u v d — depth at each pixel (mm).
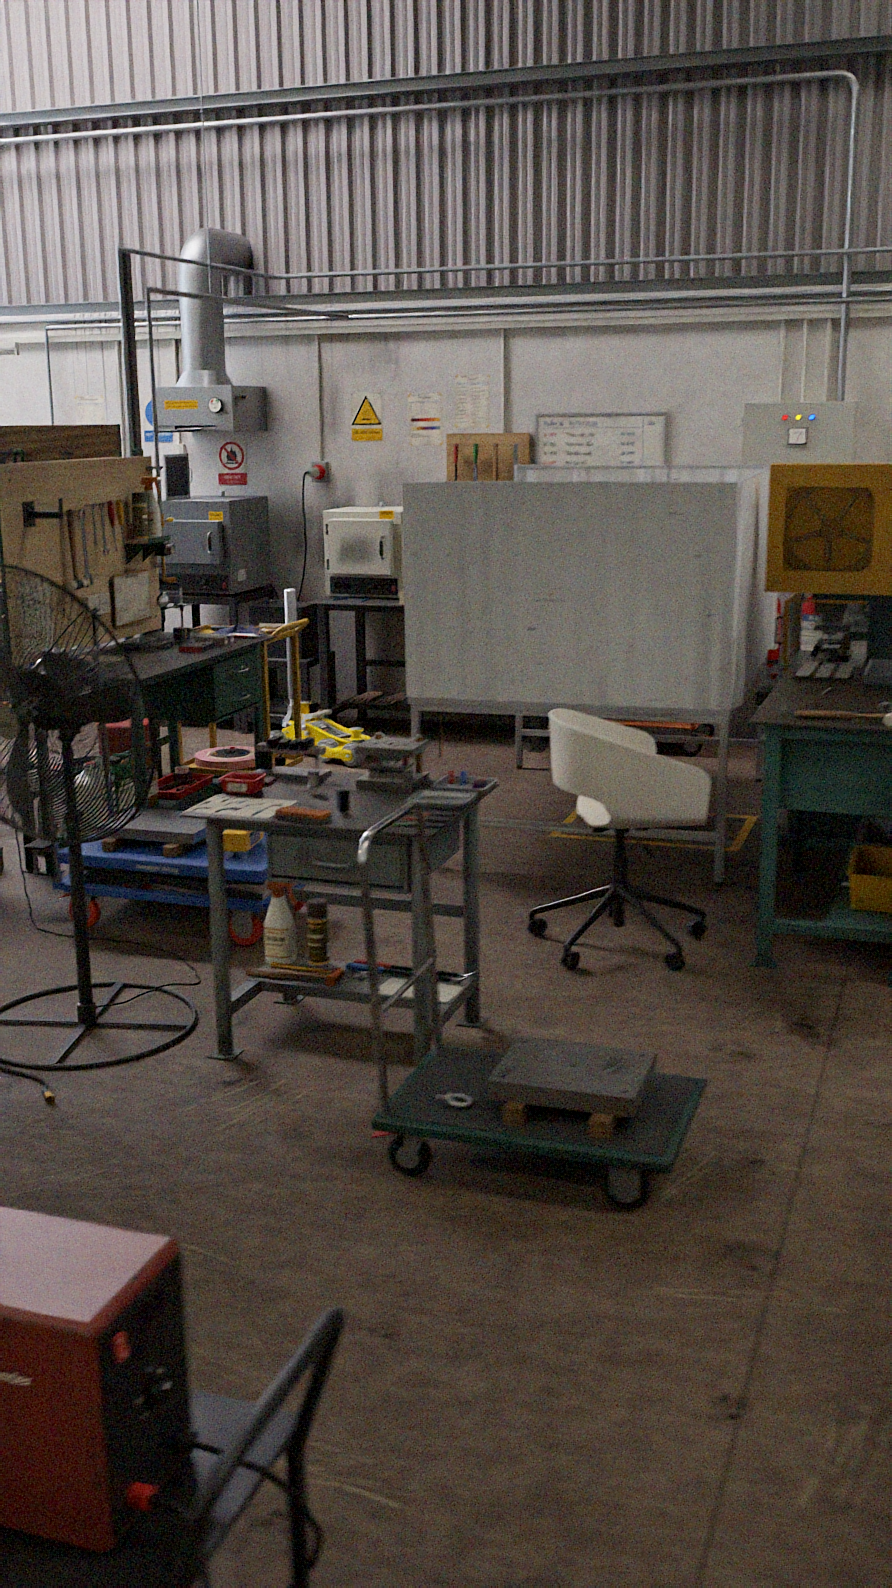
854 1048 4461
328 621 8683
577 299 8372
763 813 5009
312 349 8970
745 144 8078
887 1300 3199
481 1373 2972
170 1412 1767
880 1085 4215
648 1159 3468
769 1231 3473
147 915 5730
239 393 8804
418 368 8786
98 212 9367
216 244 8719
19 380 9659
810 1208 3571
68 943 5435
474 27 8371
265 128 8914
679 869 6223
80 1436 1632
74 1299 1646
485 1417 2842
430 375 8773
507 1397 2899
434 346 8725
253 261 9108
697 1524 2562
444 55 8481
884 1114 4042
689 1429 2802
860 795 4944
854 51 7668
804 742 4963
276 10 8710
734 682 5787
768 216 8125
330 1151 3876
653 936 5433
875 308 7909
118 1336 1632
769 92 7981
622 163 8285
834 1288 3245
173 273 9294
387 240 8813
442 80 8424
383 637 9255
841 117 7876
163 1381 1711
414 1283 3283
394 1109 3725
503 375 8613
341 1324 1799
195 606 9555
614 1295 3229
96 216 9372
